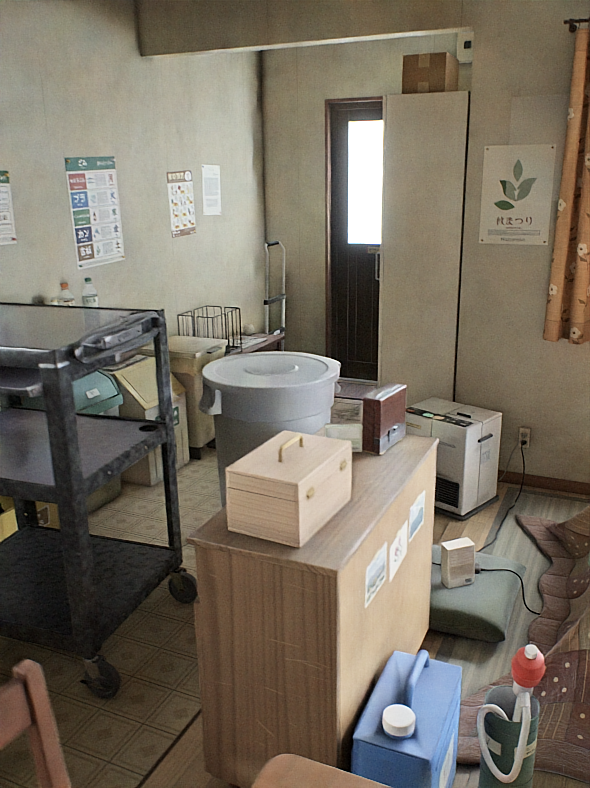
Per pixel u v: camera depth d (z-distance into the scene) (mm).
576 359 3281
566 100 3012
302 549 1530
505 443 3526
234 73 4617
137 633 2451
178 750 1953
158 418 3577
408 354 3625
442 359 3559
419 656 1732
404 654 1832
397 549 1868
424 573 2194
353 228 5055
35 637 2153
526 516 3182
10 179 3083
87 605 2053
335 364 3051
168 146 4070
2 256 3090
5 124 3028
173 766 1900
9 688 1026
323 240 5078
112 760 1923
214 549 1567
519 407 3449
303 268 5200
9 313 2347
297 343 5387
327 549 1528
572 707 2002
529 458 3497
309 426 2892
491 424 3225
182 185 4231
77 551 1996
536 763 1865
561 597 2580
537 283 3260
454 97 3205
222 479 3050
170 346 3870
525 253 3246
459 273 3416
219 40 3563
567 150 2957
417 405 3394
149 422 2465
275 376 2909
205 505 3382
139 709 2104
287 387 2758
